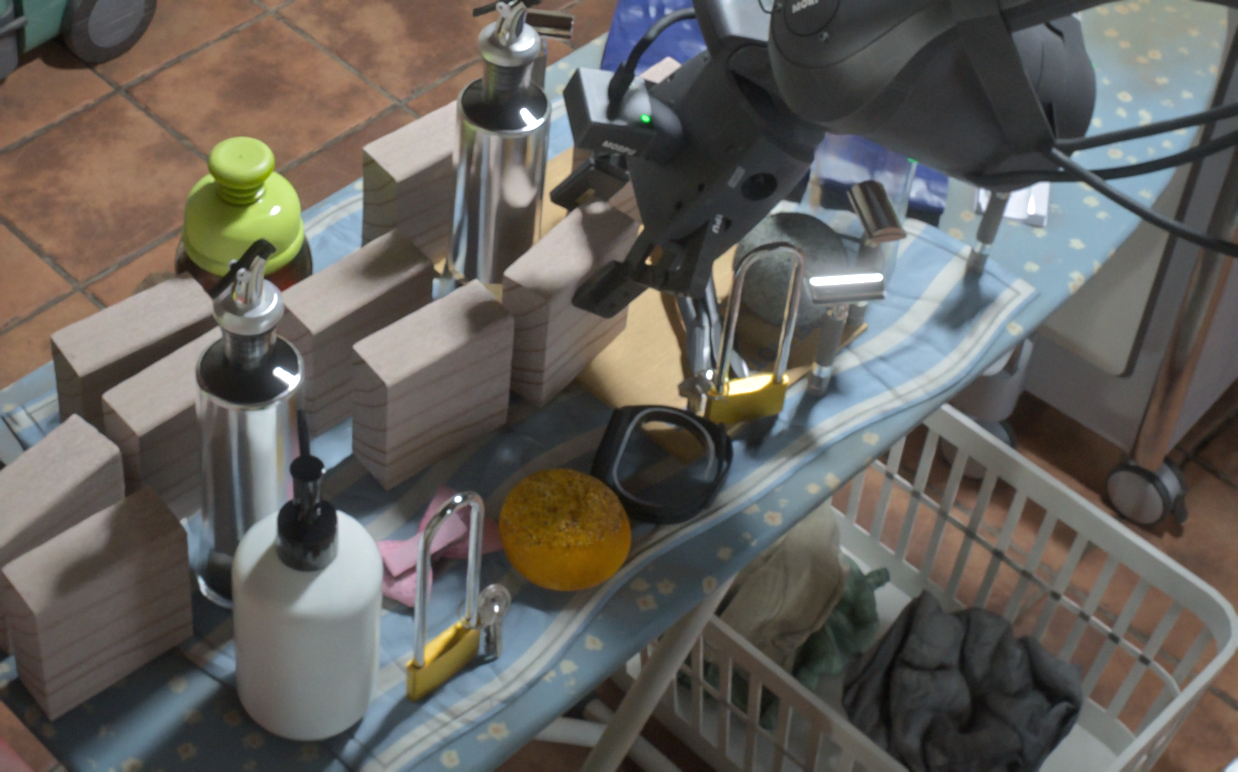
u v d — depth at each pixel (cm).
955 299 148.3
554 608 128.3
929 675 210.2
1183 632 238.2
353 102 296.1
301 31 307.3
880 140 114.0
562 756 223.6
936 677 210.1
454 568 130.2
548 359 136.4
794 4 112.0
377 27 308.1
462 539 130.0
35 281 269.3
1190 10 172.9
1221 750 227.5
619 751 166.2
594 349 141.6
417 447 133.7
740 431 138.9
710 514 133.9
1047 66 114.3
